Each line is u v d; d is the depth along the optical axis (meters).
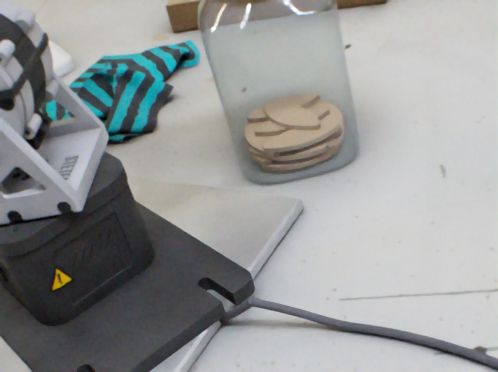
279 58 0.691
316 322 0.437
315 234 0.503
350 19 0.720
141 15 0.844
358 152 0.558
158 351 0.432
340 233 0.498
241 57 0.710
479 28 0.656
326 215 0.514
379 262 0.471
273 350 0.439
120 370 0.426
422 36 0.666
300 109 0.564
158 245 0.498
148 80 0.666
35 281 0.441
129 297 0.468
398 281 0.456
